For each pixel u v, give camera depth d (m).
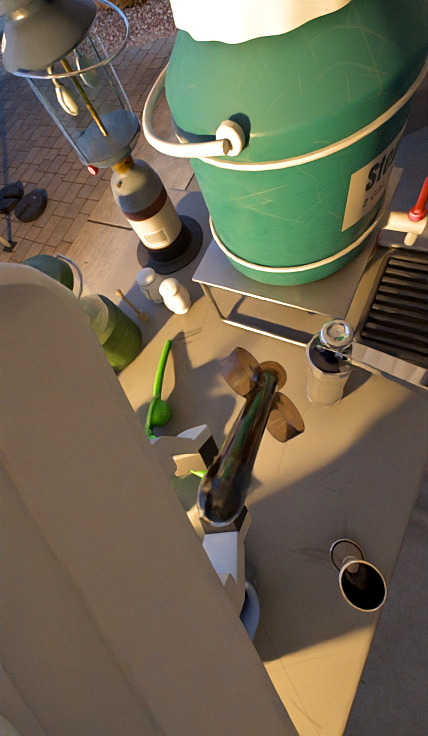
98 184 2.083
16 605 0.056
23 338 0.071
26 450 0.063
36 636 0.056
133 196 0.546
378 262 0.562
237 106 0.230
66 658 0.059
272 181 0.268
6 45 0.360
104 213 1.966
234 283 0.453
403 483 0.442
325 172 0.260
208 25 0.207
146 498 0.085
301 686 0.401
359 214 0.325
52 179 2.251
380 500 0.443
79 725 0.057
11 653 0.053
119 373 0.638
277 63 0.210
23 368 0.069
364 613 0.407
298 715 0.393
